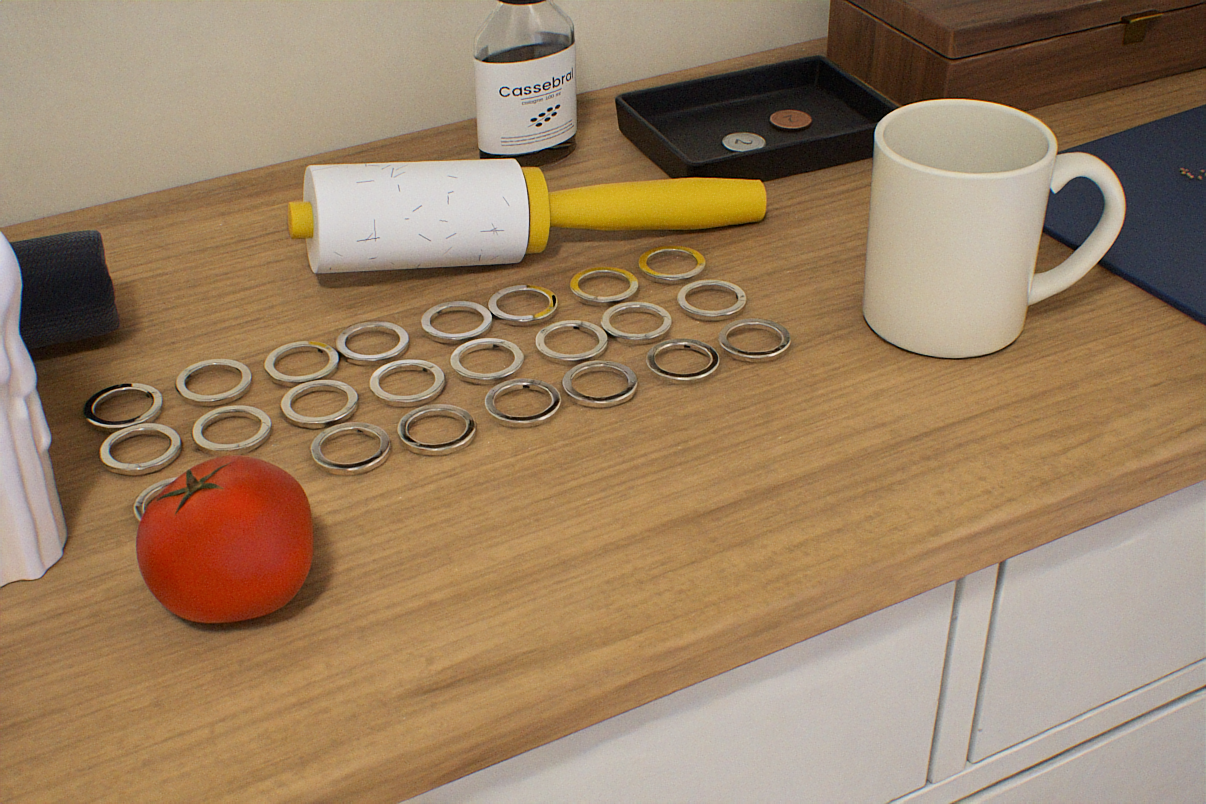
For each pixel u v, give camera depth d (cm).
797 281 81.6
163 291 81.4
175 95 88.6
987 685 74.8
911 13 95.0
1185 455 70.5
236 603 58.8
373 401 73.3
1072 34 96.1
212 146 91.1
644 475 68.7
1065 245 84.2
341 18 90.9
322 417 71.6
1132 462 69.2
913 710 72.8
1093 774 83.9
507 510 66.8
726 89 97.4
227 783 54.9
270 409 72.9
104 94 86.6
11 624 61.5
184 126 89.7
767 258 83.5
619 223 83.3
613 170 91.8
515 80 88.1
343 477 68.7
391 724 57.1
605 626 61.1
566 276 82.2
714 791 68.6
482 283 81.7
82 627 61.3
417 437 71.0
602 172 91.6
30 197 87.5
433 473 68.9
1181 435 70.7
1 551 62.4
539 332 77.1
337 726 57.0
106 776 55.2
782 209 87.8
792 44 106.4
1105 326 77.9
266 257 84.1
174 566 57.9
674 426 71.5
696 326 78.3
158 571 58.3
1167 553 76.5
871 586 64.4
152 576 58.7
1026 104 97.2
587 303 79.8
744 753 68.3
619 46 100.7
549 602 62.2
